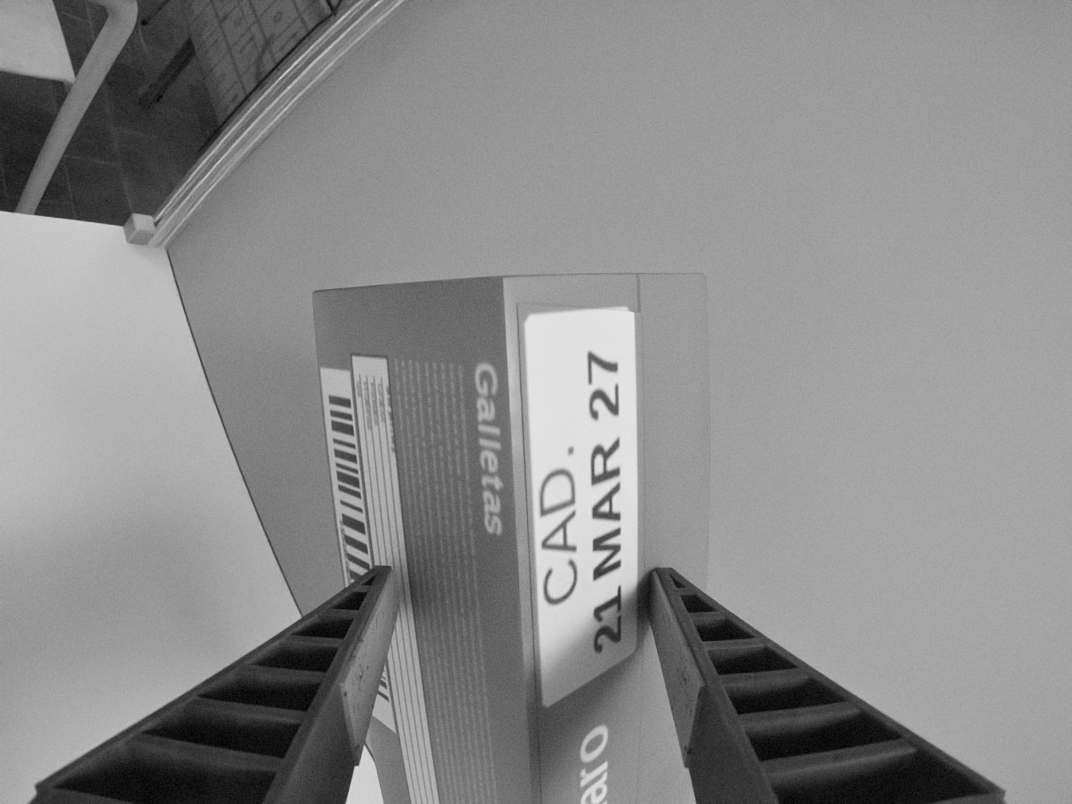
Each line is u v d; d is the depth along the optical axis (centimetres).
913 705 26.3
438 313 12.7
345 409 16.1
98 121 144.8
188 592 36.5
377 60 38.1
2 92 120.5
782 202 28.4
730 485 30.2
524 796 13.3
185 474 40.6
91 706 27.6
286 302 42.0
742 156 29.1
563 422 12.6
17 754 23.5
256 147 42.8
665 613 13.5
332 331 16.0
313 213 40.7
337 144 39.6
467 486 12.9
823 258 27.8
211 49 130.6
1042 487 23.6
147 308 43.9
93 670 28.8
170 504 38.5
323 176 40.2
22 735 24.1
